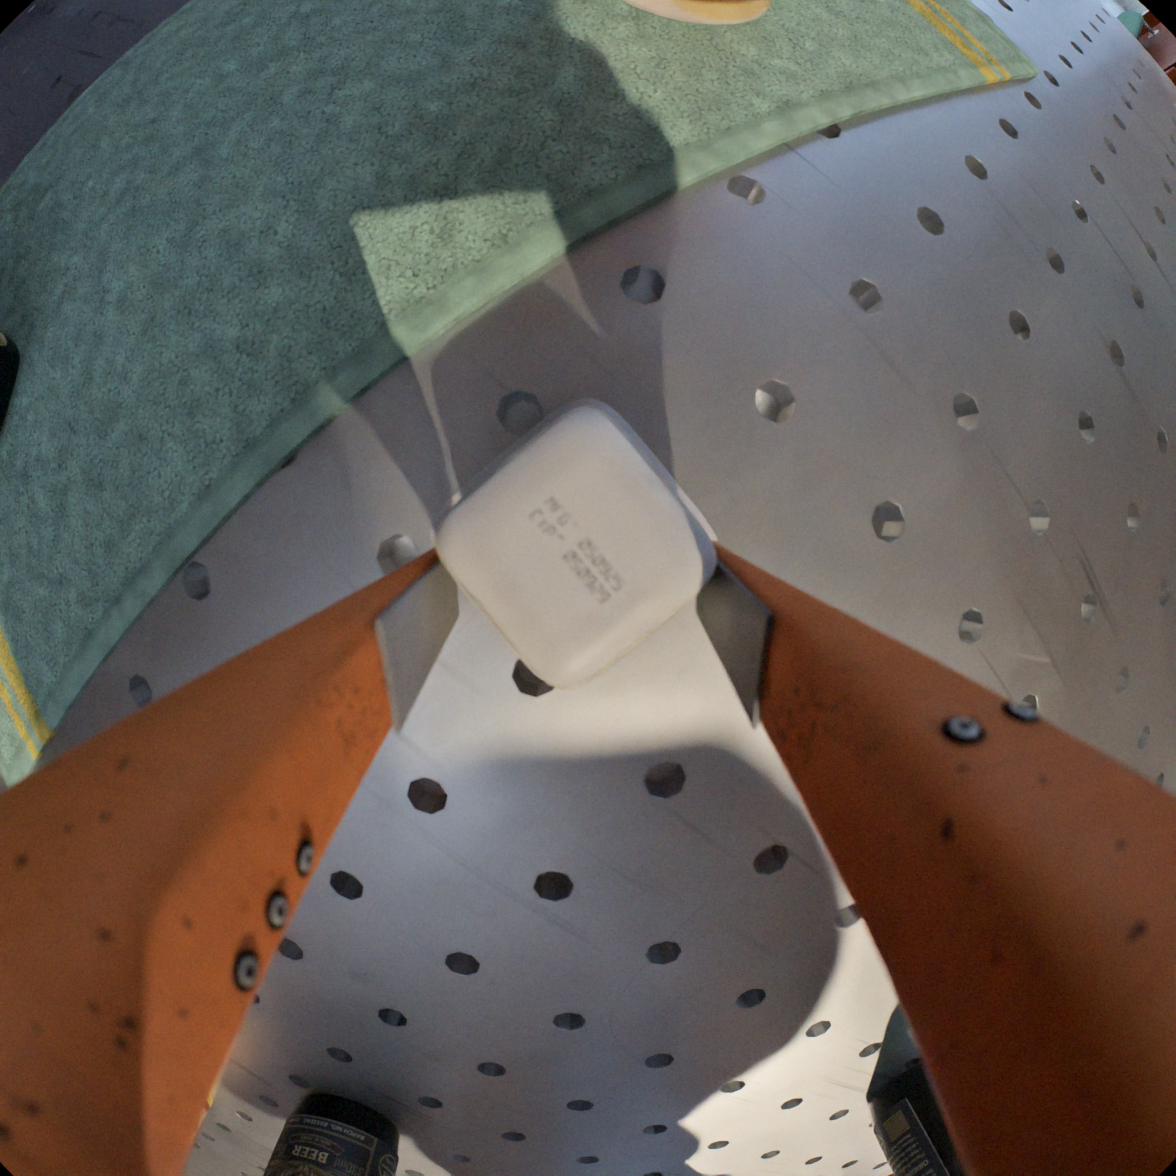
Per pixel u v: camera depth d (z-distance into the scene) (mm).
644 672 147
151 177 115
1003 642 150
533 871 154
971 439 141
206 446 131
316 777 52
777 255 133
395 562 153
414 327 130
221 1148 188
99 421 128
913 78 118
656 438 139
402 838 152
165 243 121
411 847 152
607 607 92
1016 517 145
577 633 93
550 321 134
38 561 132
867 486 142
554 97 120
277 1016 163
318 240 124
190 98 110
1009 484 143
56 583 134
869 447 141
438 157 122
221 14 102
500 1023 164
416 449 138
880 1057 177
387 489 139
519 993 162
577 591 92
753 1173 192
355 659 66
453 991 161
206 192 119
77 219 114
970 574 147
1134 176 123
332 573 141
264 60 110
